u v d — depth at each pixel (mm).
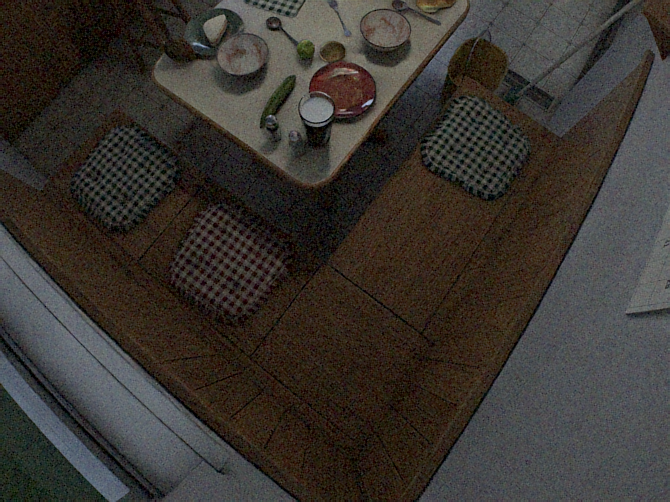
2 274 611
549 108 1903
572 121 1412
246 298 1187
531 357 615
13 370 534
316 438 1055
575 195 848
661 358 347
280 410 1064
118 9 1552
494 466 503
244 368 1164
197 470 502
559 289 677
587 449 366
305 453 863
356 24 1130
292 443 860
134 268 1243
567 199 884
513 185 1314
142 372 582
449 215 1286
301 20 1134
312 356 1173
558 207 912
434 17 1139
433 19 1131
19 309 596
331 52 1086
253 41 1063
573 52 1381
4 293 603
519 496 413
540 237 902
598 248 630
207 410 665
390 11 1073
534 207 1119
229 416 737
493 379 677
